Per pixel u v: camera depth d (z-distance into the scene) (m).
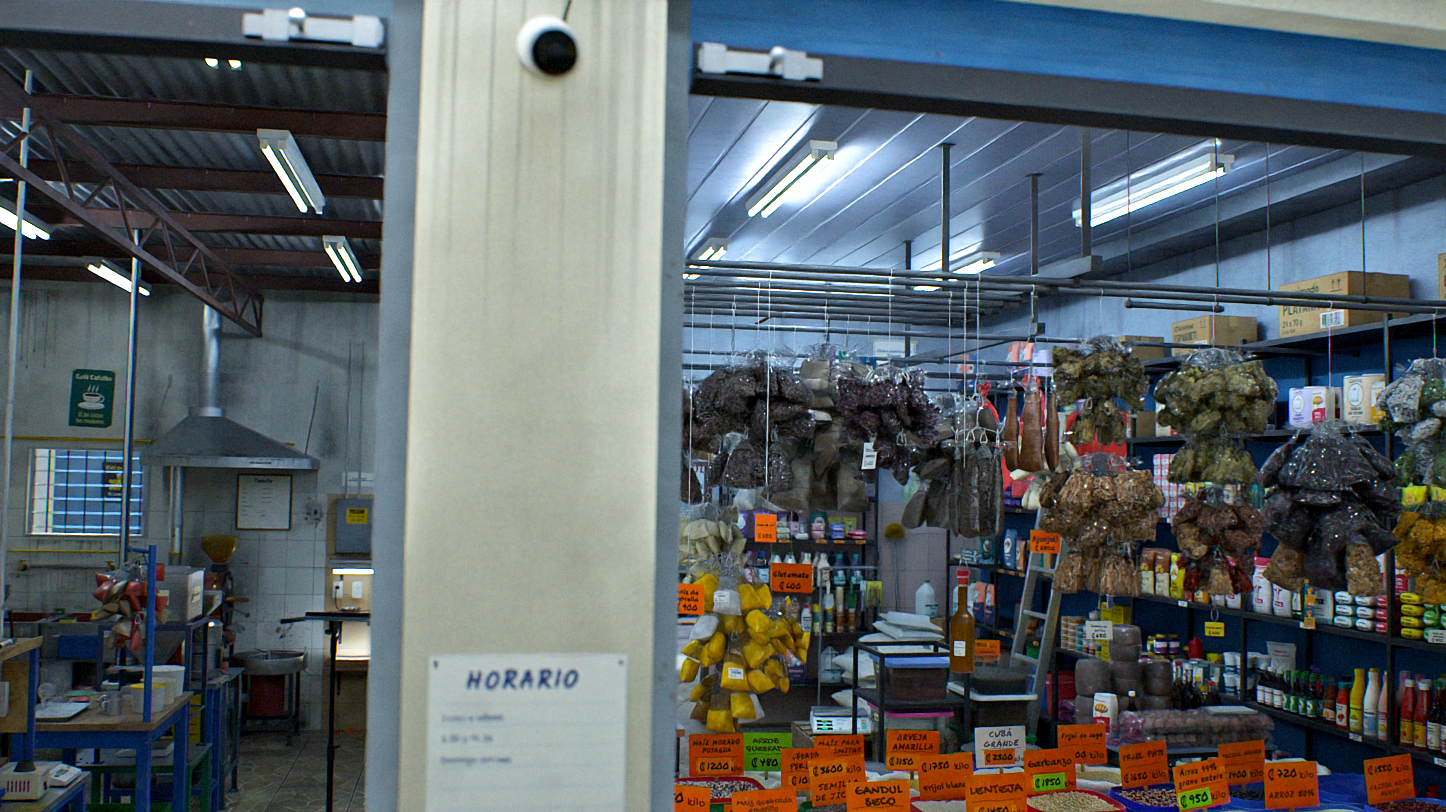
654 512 1.567
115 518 17.239
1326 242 6.207
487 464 1.530
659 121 1.595
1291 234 6.483
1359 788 4.827
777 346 10.134
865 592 9.743
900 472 3.757
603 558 1.551
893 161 5.468
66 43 1.549
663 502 1.654
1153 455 7.766
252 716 9.045
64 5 1.542
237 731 7.446
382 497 1.585
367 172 5.840
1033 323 5.568
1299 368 6.392
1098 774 5.005
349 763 8.243
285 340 9.390
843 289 4.266
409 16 1.623
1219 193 5.940
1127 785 4.606
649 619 1.558
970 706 6.861
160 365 9.205
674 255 1.675
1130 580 4.118
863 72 1.743
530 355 1.547
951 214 6.527
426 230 1.531
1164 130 1.859
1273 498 4.402
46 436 9.023
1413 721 5.016
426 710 1.500
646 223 1.584
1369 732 5.239
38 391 9.028
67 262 8.532
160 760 6.032
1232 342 6.599
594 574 1.548
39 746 5.140
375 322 9.526
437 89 1.542
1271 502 4.395
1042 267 7.995
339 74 4.392
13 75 4.466
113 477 17.255
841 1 1.747
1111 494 4.023
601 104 1.581
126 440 6.825
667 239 1.674
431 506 1.514
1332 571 4.218
